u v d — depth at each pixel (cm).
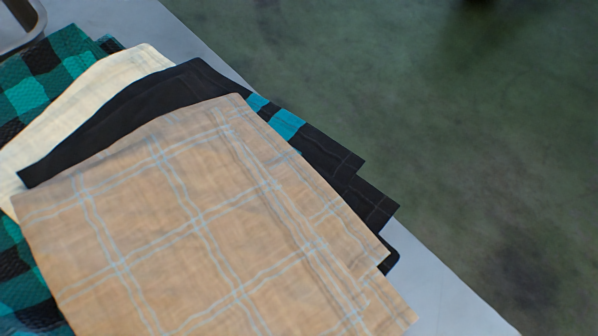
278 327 19.5
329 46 146.0
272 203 21.8
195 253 19.8
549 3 161.1
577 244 114.4
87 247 18.9
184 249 19.8
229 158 22.1
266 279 20.3
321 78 138.9
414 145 127.7
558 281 109.2
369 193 23.9
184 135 21.9
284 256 20.8
